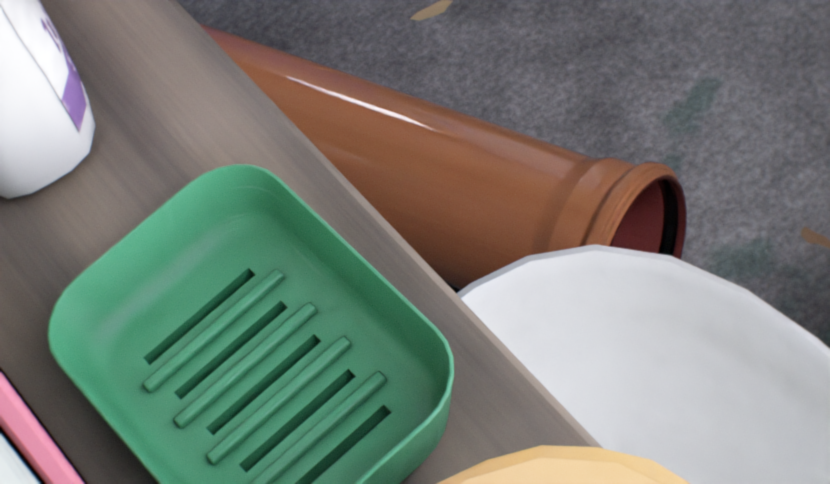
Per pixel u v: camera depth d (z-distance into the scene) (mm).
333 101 2022
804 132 2062
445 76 2223
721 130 2090
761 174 2047
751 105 2097
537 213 1880
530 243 1879
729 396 1063
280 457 607
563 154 1924
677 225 1971
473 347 622
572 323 1087
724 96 2113
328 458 608
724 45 2150
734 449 1071
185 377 635
